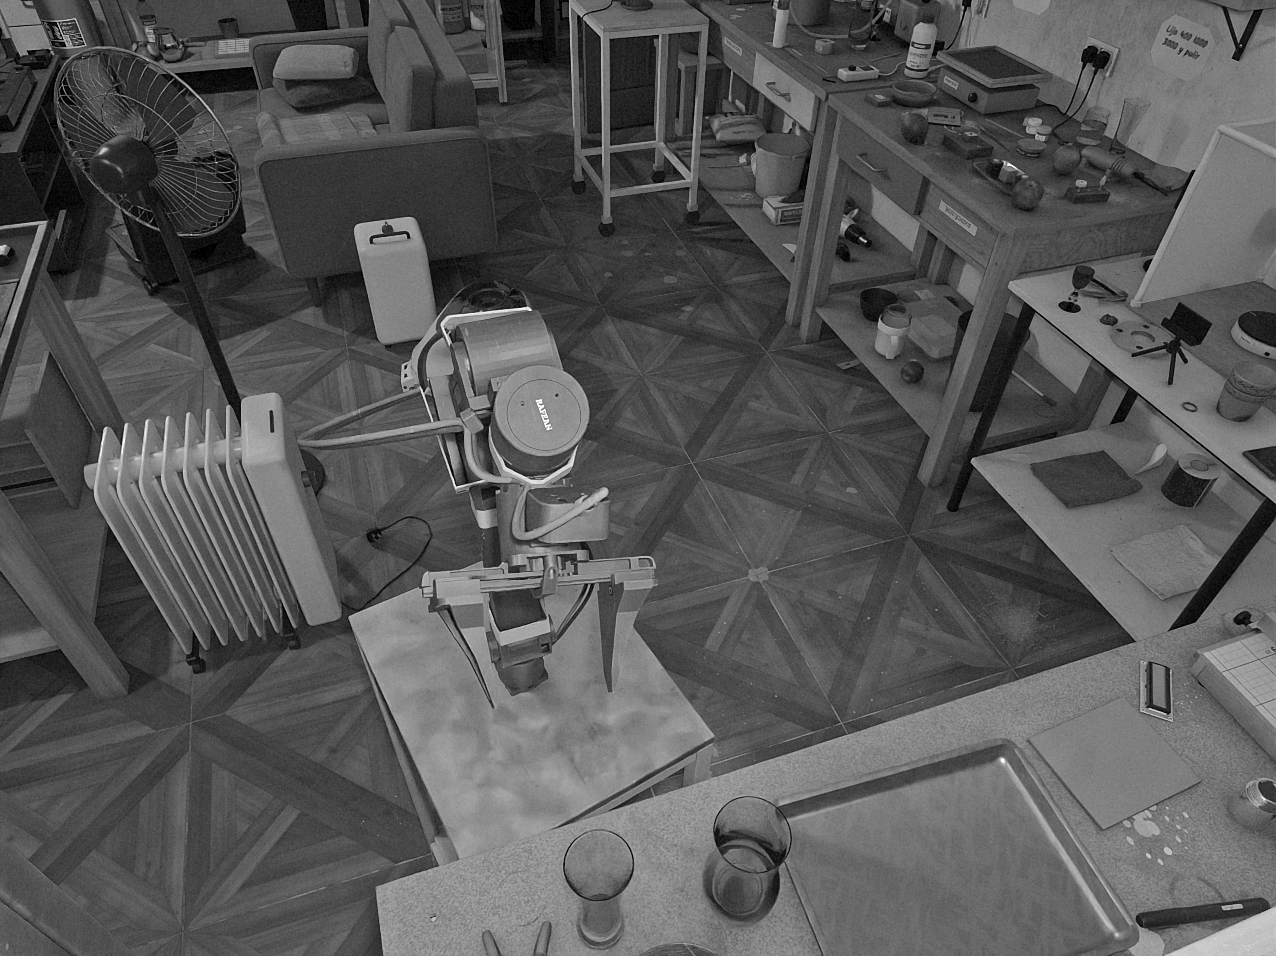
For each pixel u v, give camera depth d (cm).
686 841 91.8
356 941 163.3
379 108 356.9
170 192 193.1
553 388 55.6
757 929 85.5
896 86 255.9
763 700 203.5
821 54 283.3
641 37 431.4
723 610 222.9
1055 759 99.0
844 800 95.0
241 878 171.3
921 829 93.1
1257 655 105.9
